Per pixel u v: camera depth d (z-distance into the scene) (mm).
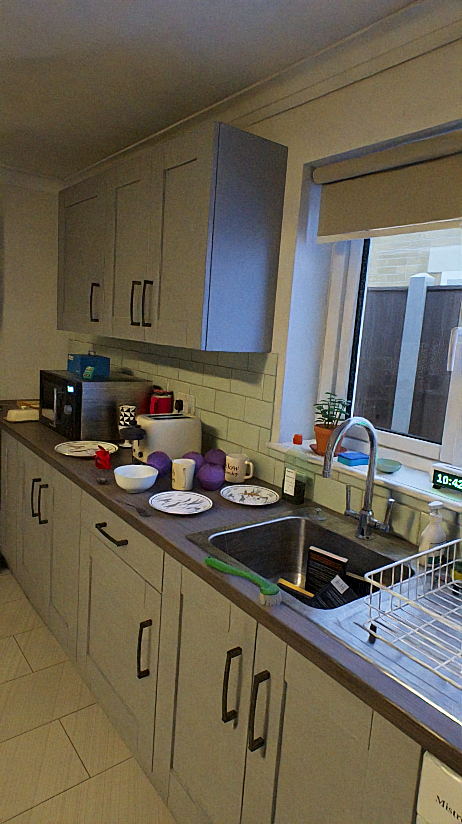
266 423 1953
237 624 1182
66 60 1751
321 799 1009
